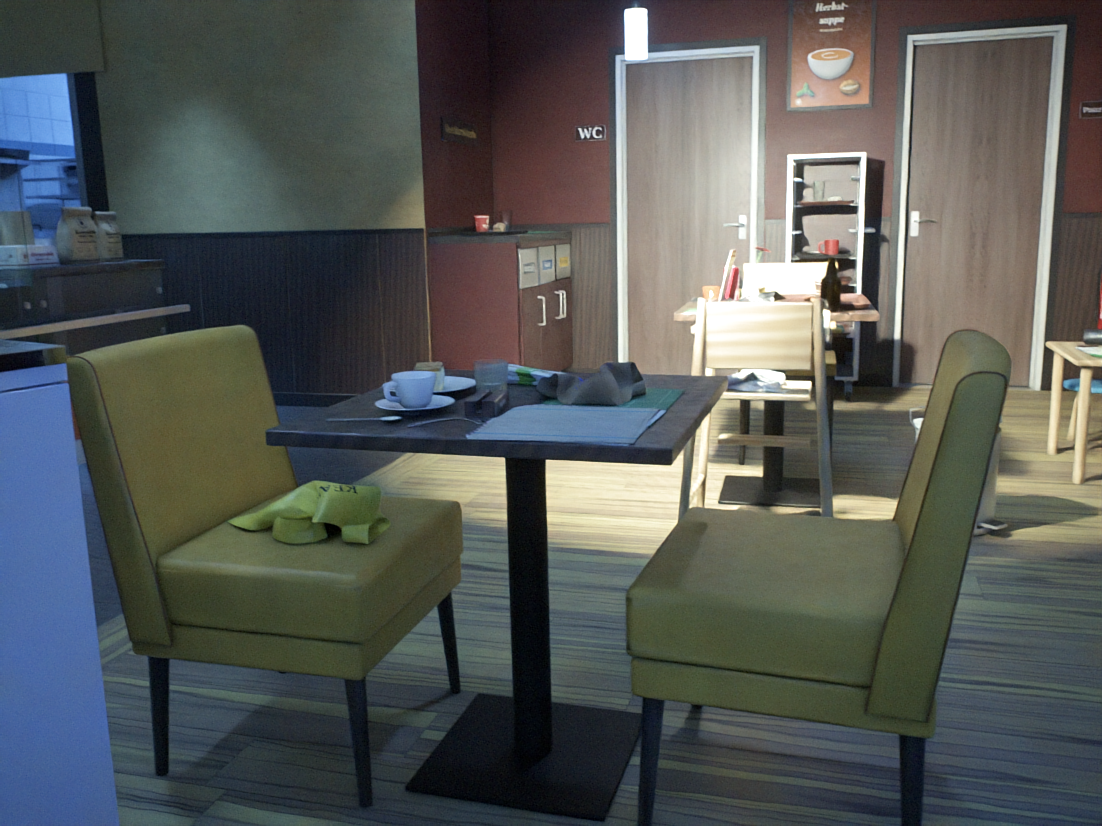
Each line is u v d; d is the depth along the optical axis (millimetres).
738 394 2995
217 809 1878
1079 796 1857
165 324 4990
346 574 1787
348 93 5554
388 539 1977
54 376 1538
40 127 8215
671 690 1699
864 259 6102
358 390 5882
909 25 5794
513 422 1680
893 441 4743
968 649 2486
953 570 1486
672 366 6670
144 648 1928
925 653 1521
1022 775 1930
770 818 1811
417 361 5742
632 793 1899
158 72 5854
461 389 1941
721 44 6094
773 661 1624
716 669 1669
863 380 6235
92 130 6051
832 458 4444
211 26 5706
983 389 1423
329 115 5610
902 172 5954
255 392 2306
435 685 2359
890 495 3846
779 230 6207
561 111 6444
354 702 1841
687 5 6110
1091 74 5589
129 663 2516
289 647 1834
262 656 1855
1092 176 5682
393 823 1822
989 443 1438
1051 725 2113
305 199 5748
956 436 1448
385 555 1890
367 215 5661
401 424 1704
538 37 6395
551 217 6594
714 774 1957
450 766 1985
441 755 2027
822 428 2880
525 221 6648
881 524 2000
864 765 1977
